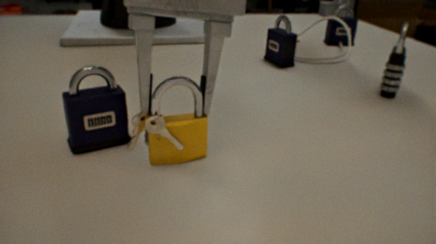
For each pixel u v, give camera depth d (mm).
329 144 352
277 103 438
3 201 262
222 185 287
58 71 515
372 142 358
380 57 634
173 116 305
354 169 314
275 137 361
